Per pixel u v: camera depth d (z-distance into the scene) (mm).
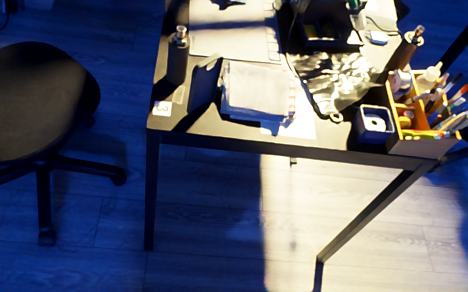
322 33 1107
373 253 1611
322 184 1751
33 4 2059
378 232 1667
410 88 968
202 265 1472
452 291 1578
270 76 976
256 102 927
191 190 1631
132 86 1874
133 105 1815
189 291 1415
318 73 1031
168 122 887
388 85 985
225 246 1526
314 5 1070
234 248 1527
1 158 1074
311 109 977
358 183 1785
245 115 917
